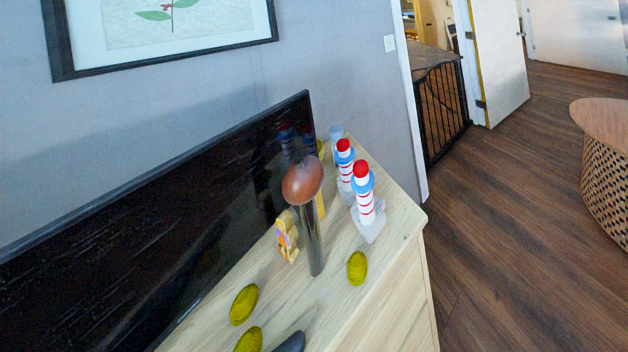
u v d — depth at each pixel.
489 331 0.600
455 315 0.635
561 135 1.354
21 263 0.205
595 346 0.561
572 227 0.839
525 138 1.354
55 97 0.377
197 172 0.325
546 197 0.966
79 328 0.226
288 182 0.343
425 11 3.223
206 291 0.317
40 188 0.359
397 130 0.938
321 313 0.312
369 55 0.874
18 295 0.202
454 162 1.210
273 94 0.616
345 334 0.296
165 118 0.465
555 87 1.992
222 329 0.305
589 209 0.882
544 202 0.944
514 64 1.731
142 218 0.273
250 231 0.376
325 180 0.547
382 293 0.358
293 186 0.337
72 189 0.379
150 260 0.274
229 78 0.550
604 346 0.560
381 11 0.947
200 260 0.315
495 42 1.594
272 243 0.411
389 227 0.422
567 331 0.589
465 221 0.894
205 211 0.327
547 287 0.678
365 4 0.888
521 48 1.827
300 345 0.278
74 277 0.228
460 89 1.500
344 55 0.793
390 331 0.361
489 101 1.480
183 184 0.310
